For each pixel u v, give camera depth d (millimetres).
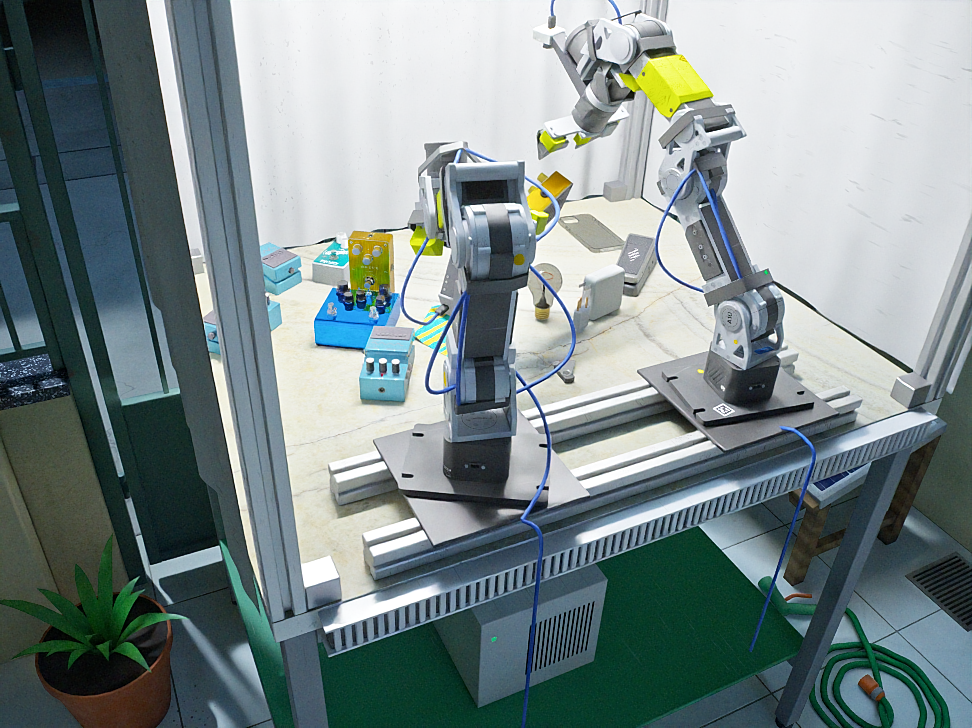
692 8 1633
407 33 1534
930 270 1284
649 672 1624
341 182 1627
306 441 1154
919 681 1870
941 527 2304
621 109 1315
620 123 1831
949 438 2220
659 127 1801
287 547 849
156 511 1979
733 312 1113
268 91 1475
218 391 1243
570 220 1794
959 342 1227
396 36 1521
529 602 1462
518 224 812
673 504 1077
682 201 1141
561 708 1552
